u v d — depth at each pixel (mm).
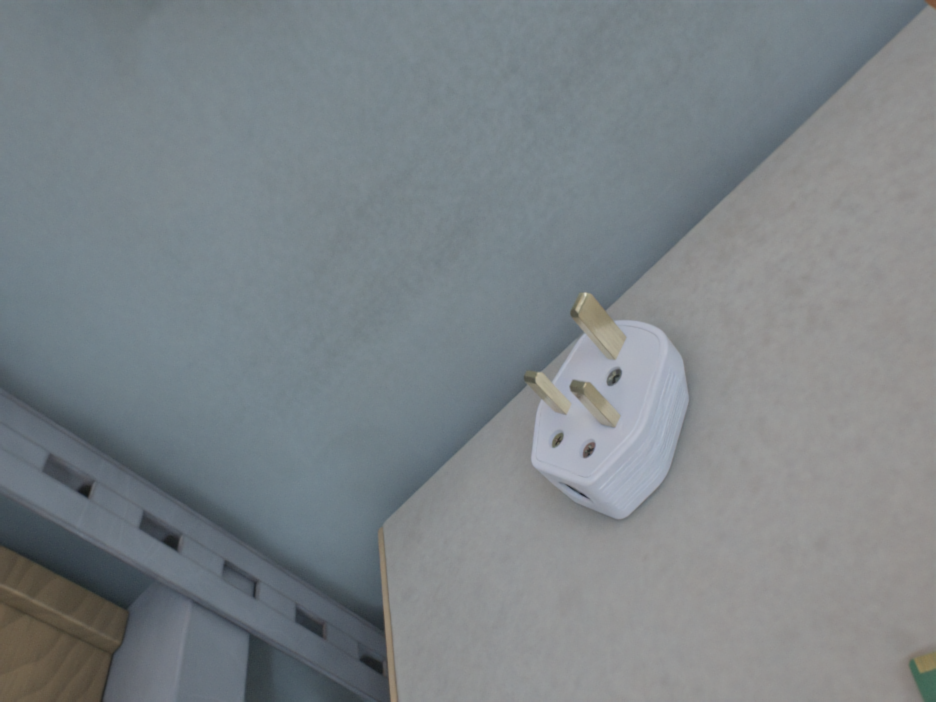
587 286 299
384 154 259
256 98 243
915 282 203
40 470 257
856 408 197
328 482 326
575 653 219
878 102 246
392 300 287
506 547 262
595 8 248
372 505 337
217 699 263
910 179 222
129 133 242
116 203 252
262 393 298
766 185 263
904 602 166
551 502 258
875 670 163
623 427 220
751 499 204
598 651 214
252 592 309
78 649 292
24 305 264
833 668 169
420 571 290
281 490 323
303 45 238
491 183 271
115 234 257
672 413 225
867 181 233
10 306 263
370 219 270
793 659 176
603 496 222
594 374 241
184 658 263
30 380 278
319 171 258
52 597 289
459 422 322
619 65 258
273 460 315
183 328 278
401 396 310
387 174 263
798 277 232
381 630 378
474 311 296
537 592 242
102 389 285
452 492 301
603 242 291
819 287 225
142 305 271
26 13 222
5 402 262
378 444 320
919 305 199
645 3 250
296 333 287
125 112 239
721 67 265
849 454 192
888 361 197
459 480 302
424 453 327
